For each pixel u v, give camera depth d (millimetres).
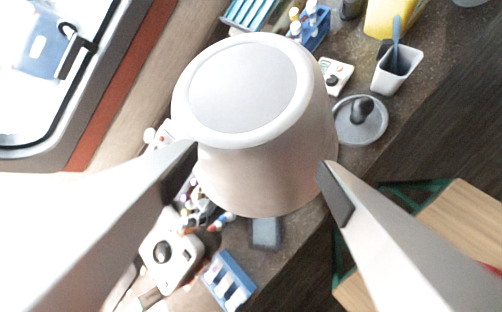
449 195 437
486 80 998
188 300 552
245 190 156
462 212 425
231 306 461
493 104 975
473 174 973
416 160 1078
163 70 552
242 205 184
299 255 1275
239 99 138
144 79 528
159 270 545
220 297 476
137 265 394
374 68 424
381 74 346
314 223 435
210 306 519
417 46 395
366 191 62
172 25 498
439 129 1053
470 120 1004
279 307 1286
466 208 423
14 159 422
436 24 386
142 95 551
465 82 1032
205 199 497
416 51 320
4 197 457
